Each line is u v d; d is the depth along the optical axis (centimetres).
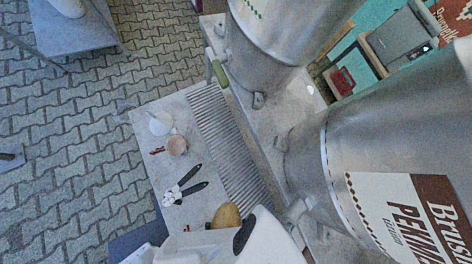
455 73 9.7
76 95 107.8
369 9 181.7
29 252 77.4
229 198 52.6
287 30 18.3
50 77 105.1
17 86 96.8
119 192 100.1
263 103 35.5
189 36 163.1
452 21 127.7
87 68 116.1
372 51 148.4
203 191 52.5
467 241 8.6
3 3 108.3
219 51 35.6
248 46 23.7
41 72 104.0
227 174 57.1
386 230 13.3
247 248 8.3
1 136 86.8
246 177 59.5
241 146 62.9
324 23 17.0
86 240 86.9
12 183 82.6
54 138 95.7
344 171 16.8
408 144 11.2
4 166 82.9
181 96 60.5
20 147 87.8
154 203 105.6
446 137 9.3
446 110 9.6
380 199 13.2
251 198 55.2
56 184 89.6
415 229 11.1
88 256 85.2
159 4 162.2
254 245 8.5
